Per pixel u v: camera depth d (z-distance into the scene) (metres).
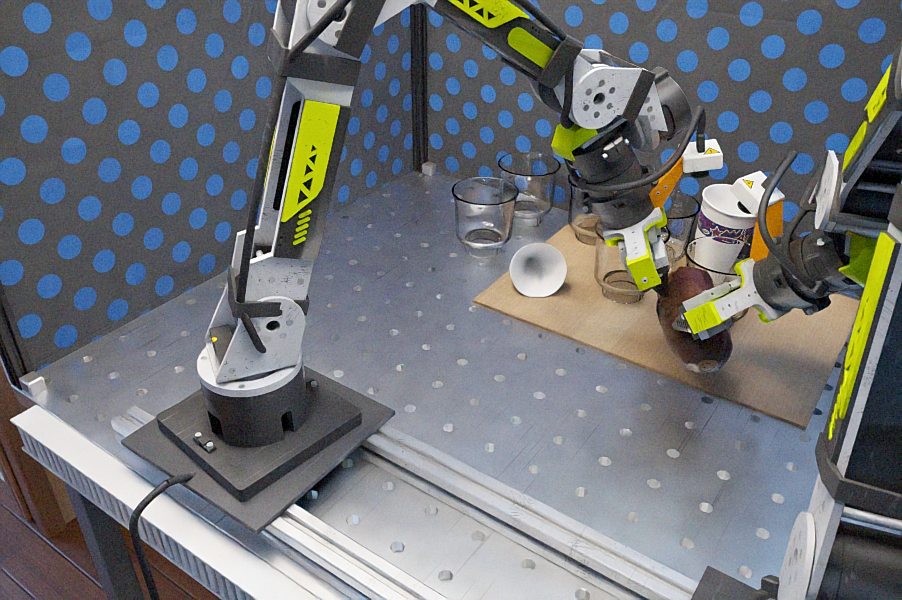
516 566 0.650
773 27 0.932
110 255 0.899
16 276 0.812
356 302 0.995
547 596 0.626
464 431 0.790
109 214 0.881
